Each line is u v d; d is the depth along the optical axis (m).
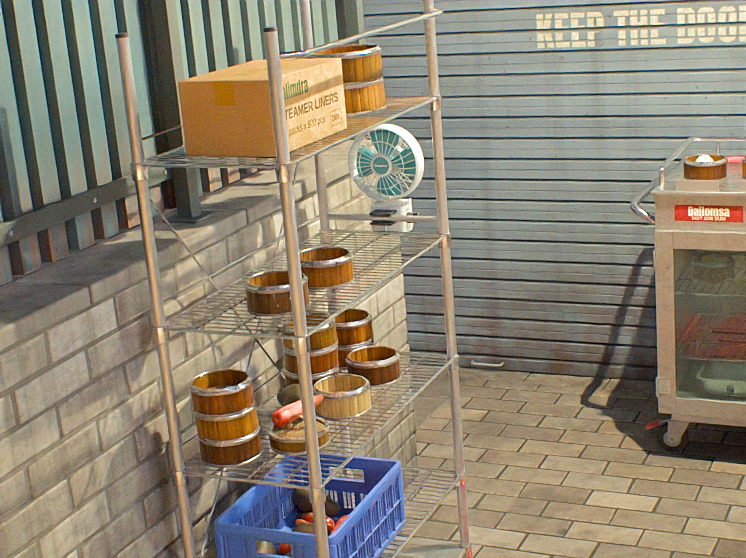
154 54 2.935
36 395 2.438
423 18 2.917
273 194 3.210
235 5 3.249
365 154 3.277
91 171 2.756
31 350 2.421
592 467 4.142
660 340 4.028
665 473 4.059
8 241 2.491
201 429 2.760
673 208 3.922
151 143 2.939
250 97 2.516
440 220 3.210
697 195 3.864
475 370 5.061
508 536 3.746
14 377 2.380
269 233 3.230
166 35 2.895
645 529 3.725
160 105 2.965
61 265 2.708
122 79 2.544
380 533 2.981
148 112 2.923
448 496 4.026
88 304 2.537
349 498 3.311
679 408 4.065
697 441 4.271
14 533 2.397
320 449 2.815
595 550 3.631
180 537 2.919
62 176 2.676
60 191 2.685
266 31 2.385
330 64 2.701
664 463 4.125
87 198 2.709
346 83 2.927
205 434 2.755
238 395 2.729
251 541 2.834
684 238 3.907
